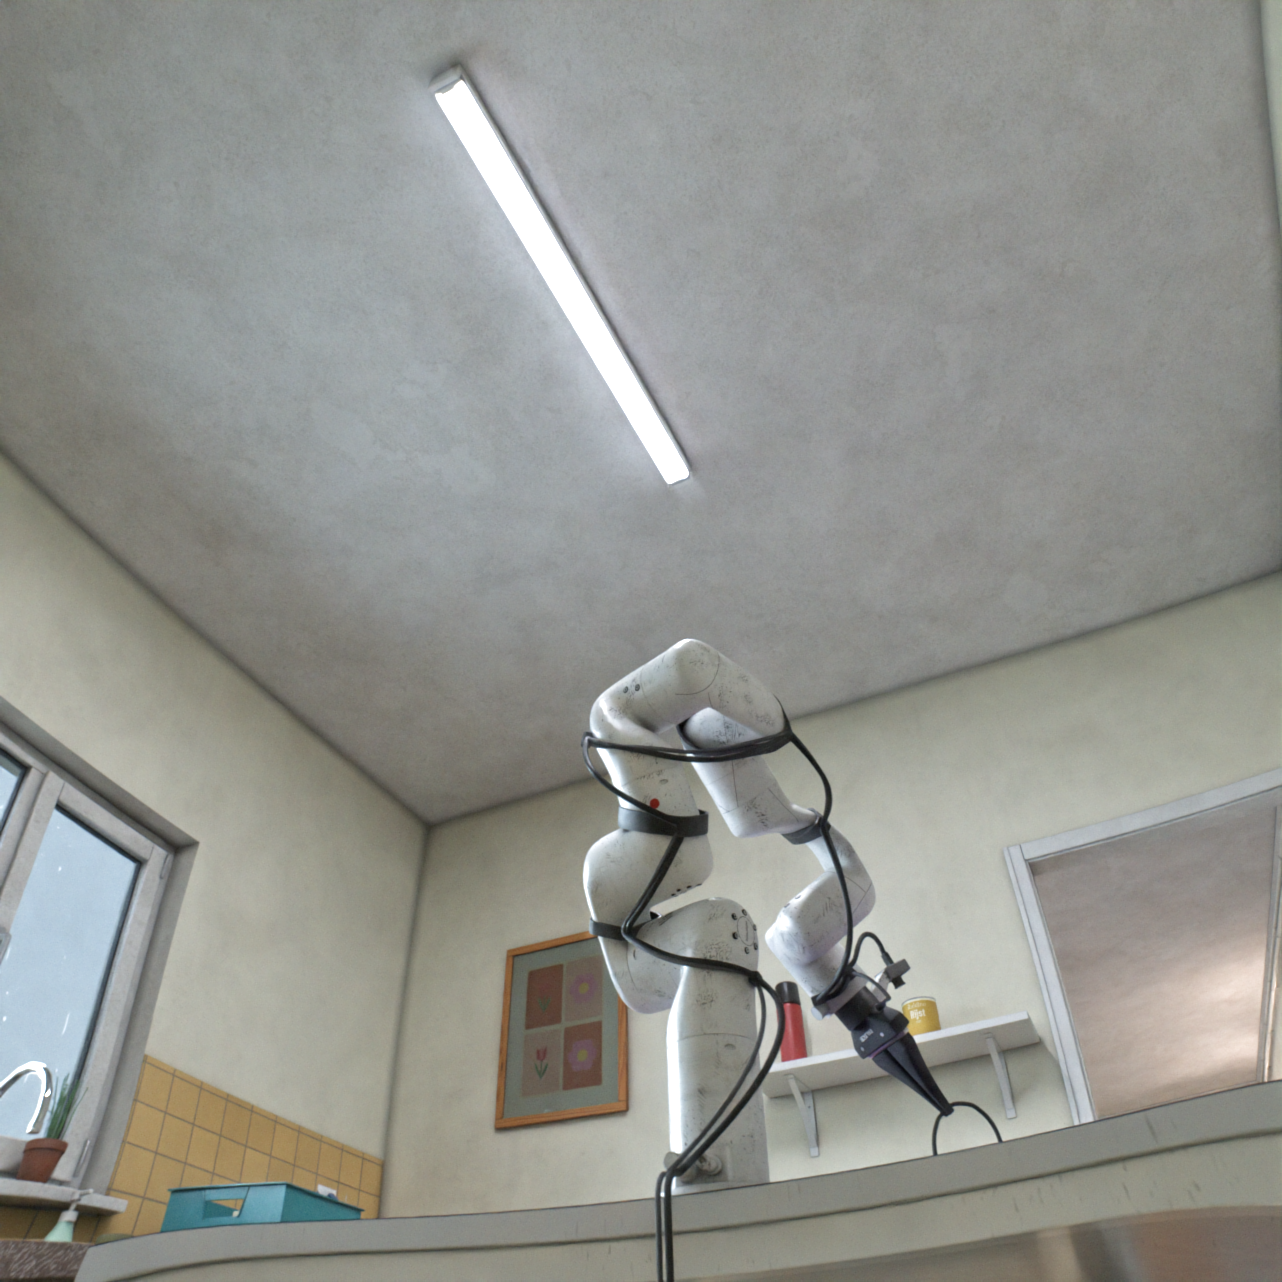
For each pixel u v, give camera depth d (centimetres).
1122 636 333.0
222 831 309.5
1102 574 319.8
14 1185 203.2
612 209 231.0
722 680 118.1
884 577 318.4
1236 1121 70.3
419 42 203.7
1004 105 215.5
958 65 209.4
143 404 265.0
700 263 241.0
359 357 257.0
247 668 342.2
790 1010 284.9
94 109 208.2
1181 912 497.1
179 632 321.1
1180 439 281.9
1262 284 246.4
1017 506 298.5
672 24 203.0
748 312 250.6
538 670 346.7
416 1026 351.8
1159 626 329.1
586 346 249.8
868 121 218.0
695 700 116.3
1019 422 276.7
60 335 248.6
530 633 333.2
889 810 328.5
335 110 213.0
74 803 268.9
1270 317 253.3
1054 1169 73.7
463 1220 90.1
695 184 227.3
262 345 253.7
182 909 283.2
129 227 229.2
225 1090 270.9
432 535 301.0
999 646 343.4
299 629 328.9
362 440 275.5
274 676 345.5
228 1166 259.1
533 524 298.9
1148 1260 109.2
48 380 258.0
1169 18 200.3
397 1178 312.8
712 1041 96.4
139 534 297.8
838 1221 78.6
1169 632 325.9
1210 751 293.1
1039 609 330.7
